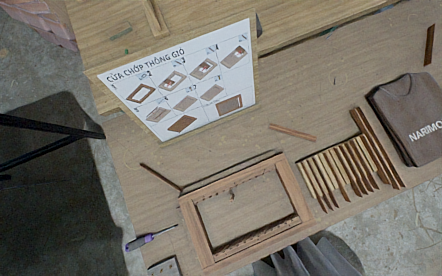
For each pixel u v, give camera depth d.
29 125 0.871
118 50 0.691
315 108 0.644
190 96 0.498
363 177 0.575
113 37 0.689
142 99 0.451
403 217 1.304
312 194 0.575
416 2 0.715
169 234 0.577
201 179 0.605
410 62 0.671
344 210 0.584
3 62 1.549
